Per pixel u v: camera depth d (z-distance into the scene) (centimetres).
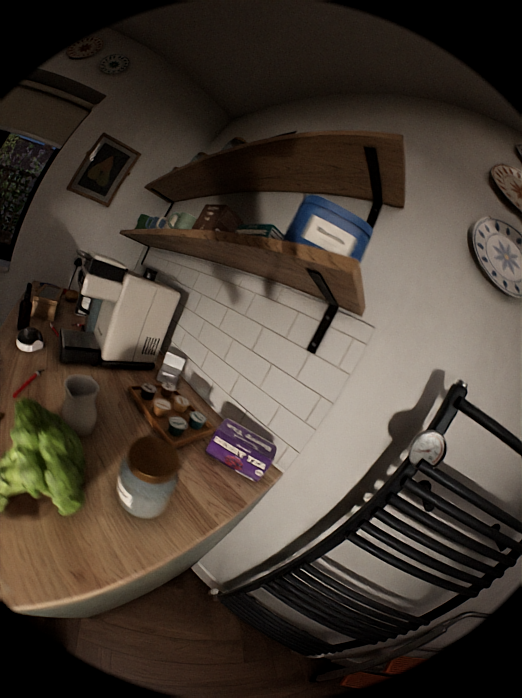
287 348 49.2
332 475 39.6
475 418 18.5
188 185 72.9
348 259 22.9
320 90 46.3
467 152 18.6
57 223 63.1
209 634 25.8
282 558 41.1
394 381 35.6
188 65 36.2
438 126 21.8
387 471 33.0
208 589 51.2
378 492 27.7
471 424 24.1
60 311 59.3
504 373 20.5
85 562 9.1
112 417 34.9
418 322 33.7
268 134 65.6
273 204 58.0
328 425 42.2
